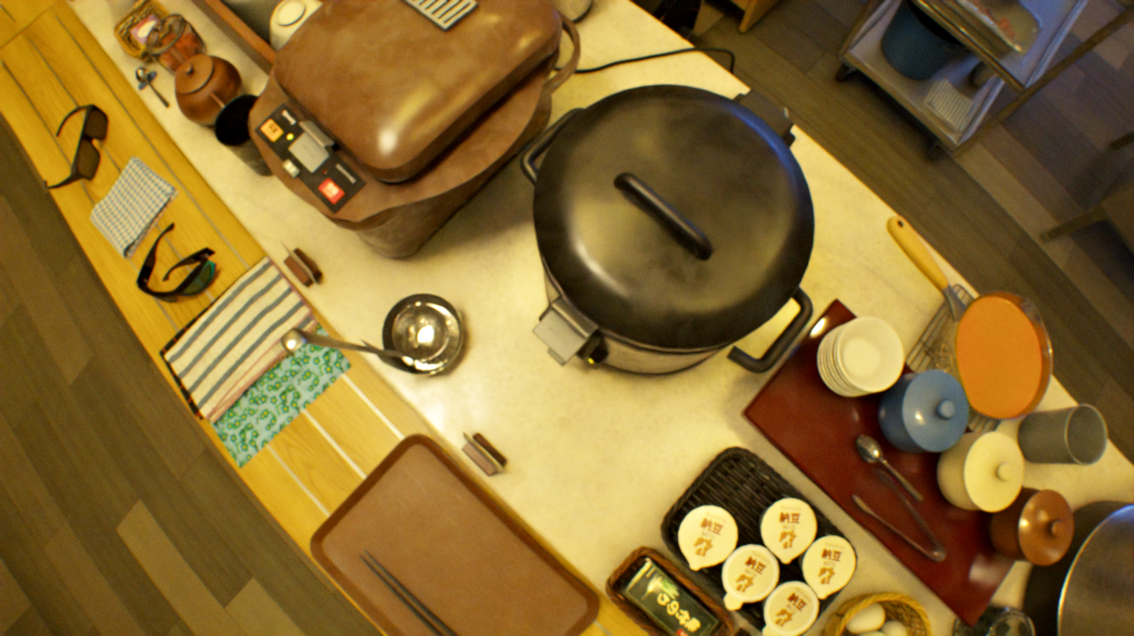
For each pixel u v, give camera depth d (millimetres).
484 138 639
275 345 817
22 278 1646
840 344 620
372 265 807
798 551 673
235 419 810
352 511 777
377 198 625
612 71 871
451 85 594
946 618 697
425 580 758
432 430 764
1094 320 1601
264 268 848
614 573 691
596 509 739
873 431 683
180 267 862
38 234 1681
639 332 519
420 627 744
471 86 600
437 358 778
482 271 804
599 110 558
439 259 808
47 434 1532
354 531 772
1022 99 1221
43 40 978
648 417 763
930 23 1542
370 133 584
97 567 1446
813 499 738
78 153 847
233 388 803
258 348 814
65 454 1519
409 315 771
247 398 816
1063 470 737
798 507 685
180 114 867
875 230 817
